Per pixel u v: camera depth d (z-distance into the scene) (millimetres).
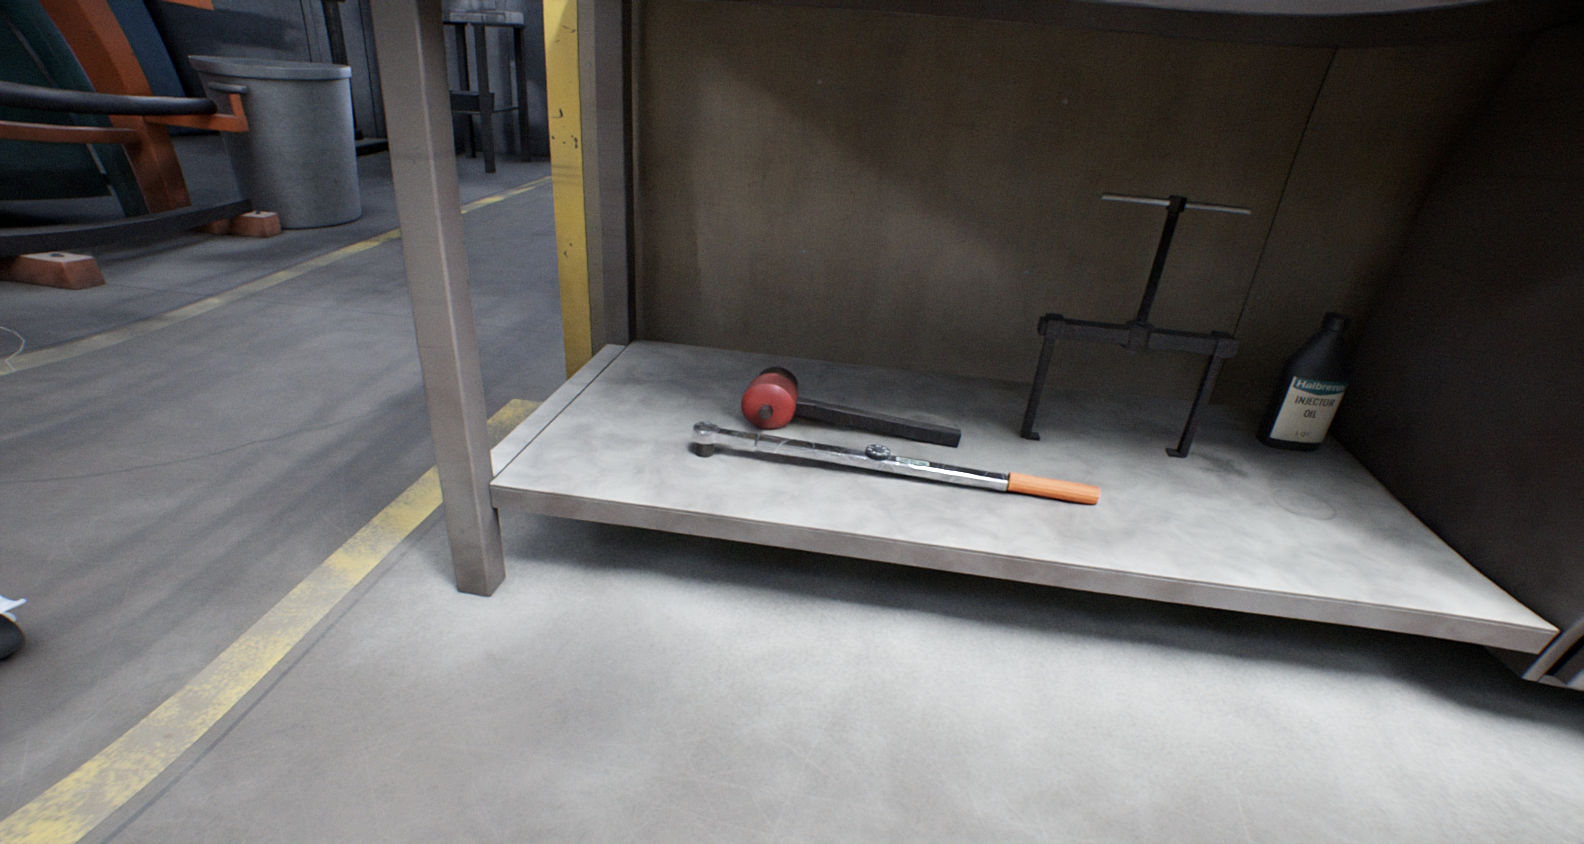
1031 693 1017
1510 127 1115
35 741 861
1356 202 1324
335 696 932
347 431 1525
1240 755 941
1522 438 993
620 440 1190
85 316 1981
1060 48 1285
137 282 2252
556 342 2025
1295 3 659
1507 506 998
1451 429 1100
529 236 3006
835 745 920
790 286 1544
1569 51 1085
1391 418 1229
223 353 1827
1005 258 1459
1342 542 1062
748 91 1388
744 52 1359
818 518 1030
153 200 2766
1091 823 846
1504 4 1142
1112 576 979
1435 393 1140
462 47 4330
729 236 1515
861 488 1108
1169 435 1336
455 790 830
